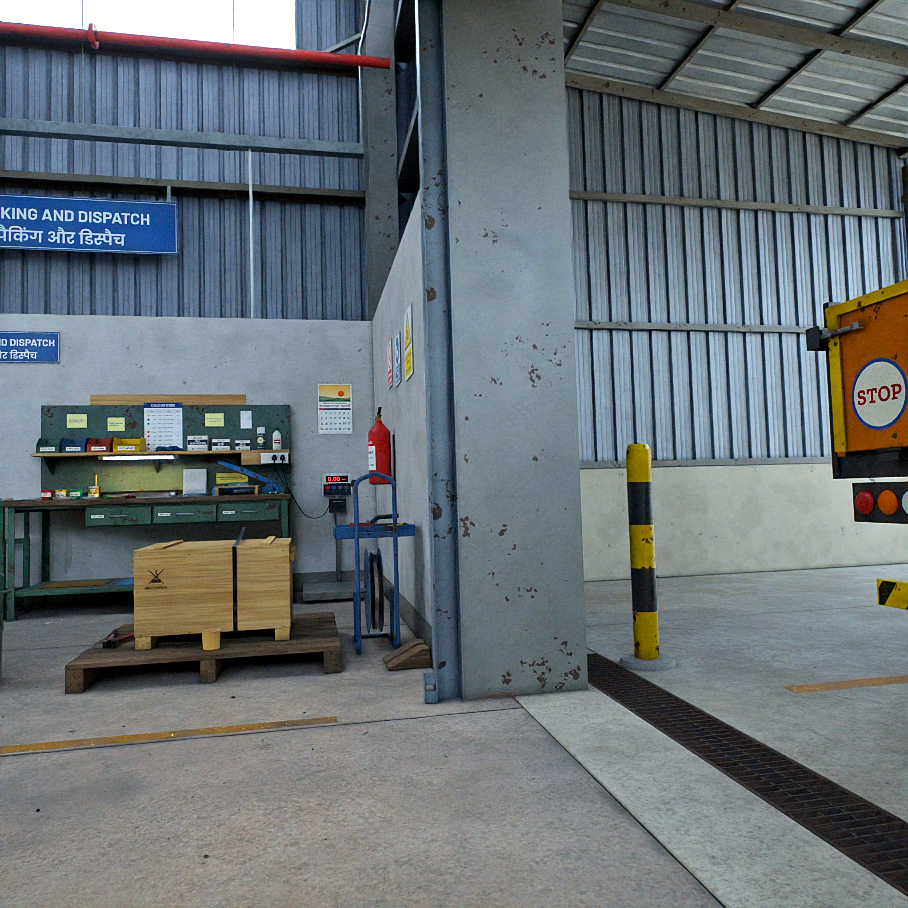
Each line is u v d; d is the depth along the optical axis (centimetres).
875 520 242.0
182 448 583.2
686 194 667.6
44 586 528.5
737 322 670.5
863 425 238.7
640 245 654.8
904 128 702.2
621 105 660.5
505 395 289.8
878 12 551.8
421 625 383.1
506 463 288.2
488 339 289.8
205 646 328.0
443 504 287.6
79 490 561.4
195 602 338.2
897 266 711.0
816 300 689.4
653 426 649.3
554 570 289.7
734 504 652.7
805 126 688.0
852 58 603.2
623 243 654.6
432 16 298.9
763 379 675.4
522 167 297.2
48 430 573.6
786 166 694.7
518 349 292.1
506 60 298.6
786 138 695.6
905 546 687.1
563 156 301.3
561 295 297.4
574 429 295.0
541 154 299.3
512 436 289.4
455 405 284.9
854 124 705.0
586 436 633.1
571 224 642.2
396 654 344.8
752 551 653.6
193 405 597.3
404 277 425.9
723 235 673.0
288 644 335.7
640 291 652.1
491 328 290.3
